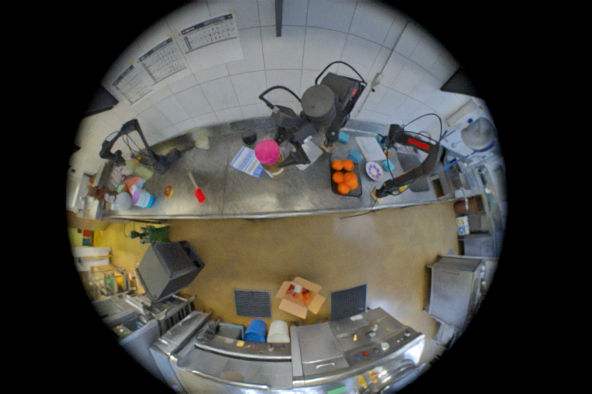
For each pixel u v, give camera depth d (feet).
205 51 0.829
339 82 0.535
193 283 4.012
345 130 2.559
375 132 2.524
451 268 2.501
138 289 3.481
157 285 2.213
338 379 0.979
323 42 0.892
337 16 0.515
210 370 1.138
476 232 3.263
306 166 2.249
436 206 5.044
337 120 1.464
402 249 4.434
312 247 4.589
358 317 3.014
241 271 4.291
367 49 0.853
